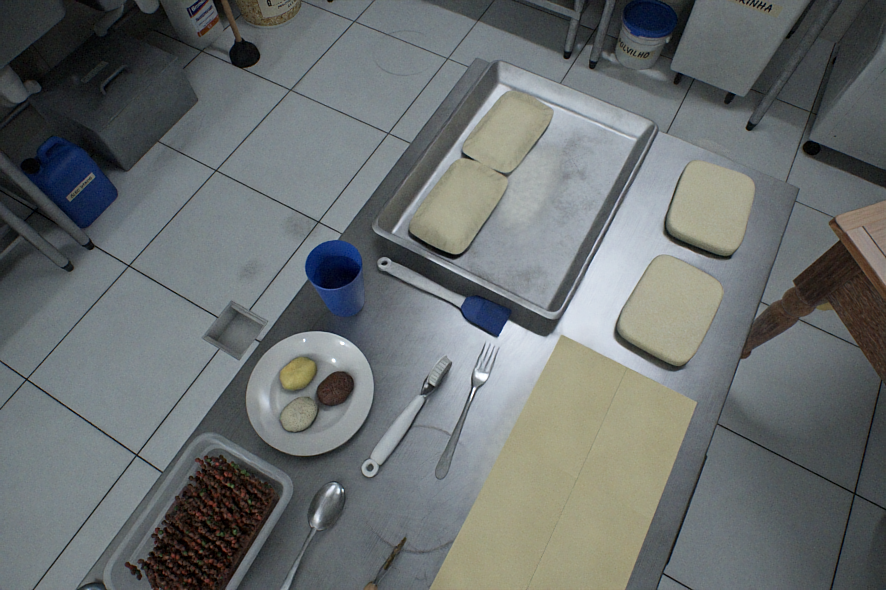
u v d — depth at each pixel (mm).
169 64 1978
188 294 1818
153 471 1579
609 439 736
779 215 889
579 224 878
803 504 1533
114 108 1888
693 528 1509
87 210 1885
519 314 816
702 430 743
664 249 862
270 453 733
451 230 853
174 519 639
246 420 752
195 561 620
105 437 1621
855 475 1565
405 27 2352
